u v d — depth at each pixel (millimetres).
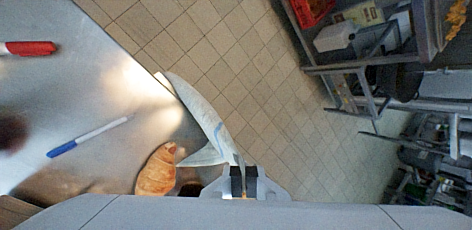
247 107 1422
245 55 1328
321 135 1951
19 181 246
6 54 213
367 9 1184
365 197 2779
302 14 1177
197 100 241
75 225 67
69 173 271
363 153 2483
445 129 3185
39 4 225
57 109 251
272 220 66
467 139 1391
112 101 280
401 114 2843
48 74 240
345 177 2369
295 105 1675
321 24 1366
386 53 1267
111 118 283
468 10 1070
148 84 299
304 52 1604
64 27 239
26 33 224
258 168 120
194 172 370
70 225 68
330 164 2141
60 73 246
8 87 225
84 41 251
